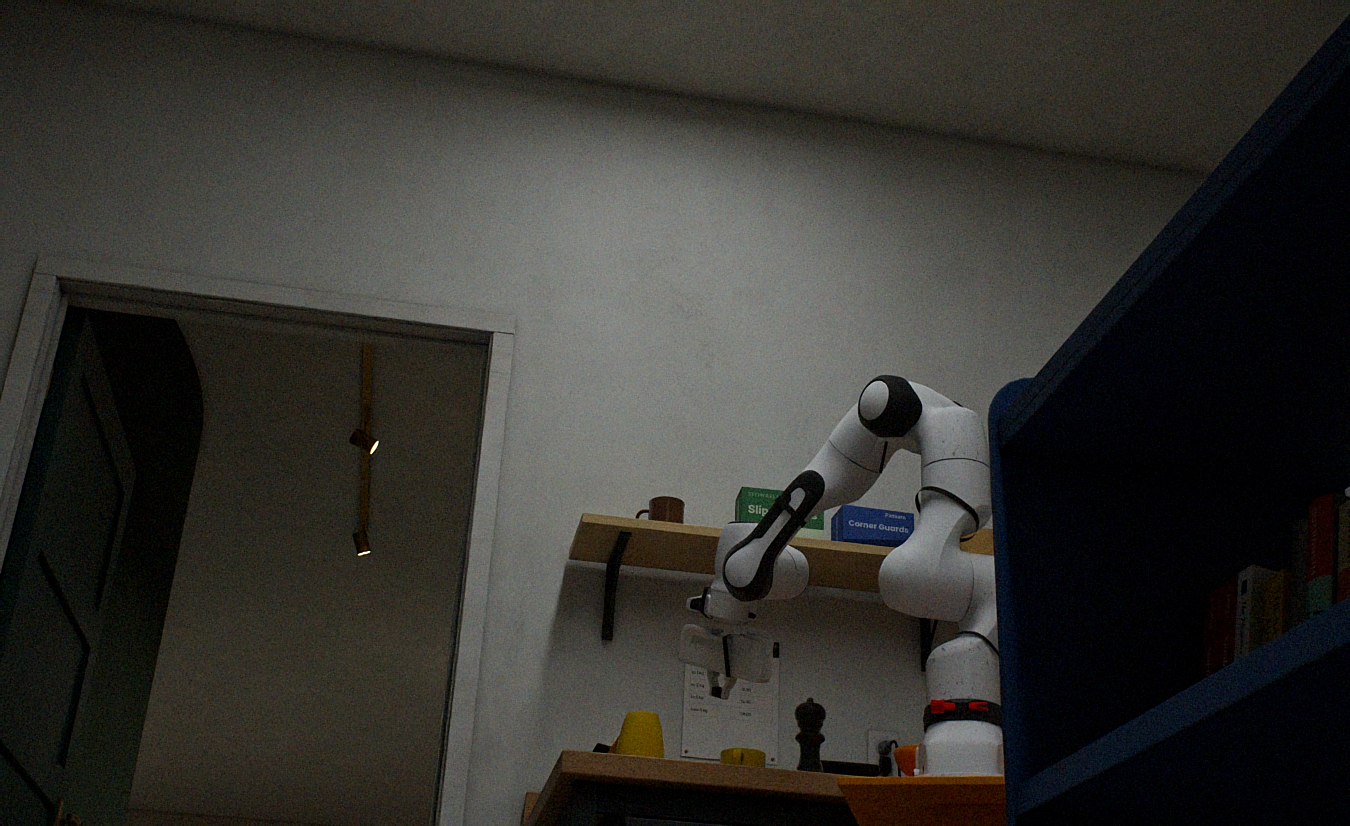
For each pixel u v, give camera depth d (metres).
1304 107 1.060
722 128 4.192
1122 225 4.301
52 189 3.749
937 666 2.359
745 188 4.122
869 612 3.667
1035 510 1.536
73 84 3.884
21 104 3.833
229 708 10.174
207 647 8.981
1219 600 1.492
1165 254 1.242
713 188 4.103
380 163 3.949
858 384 3.928
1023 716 1.441
